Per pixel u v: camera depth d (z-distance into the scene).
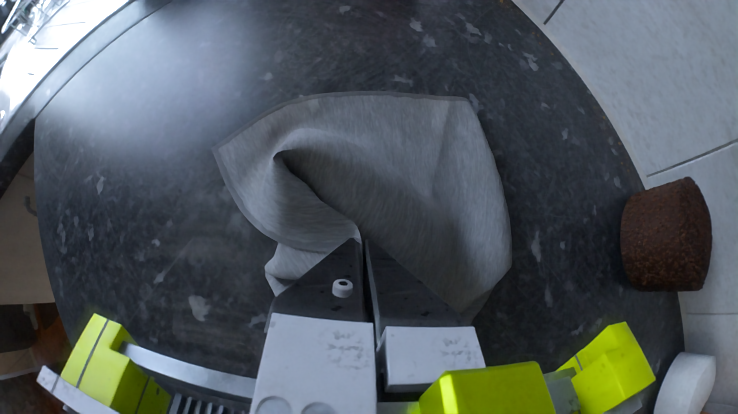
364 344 0.053
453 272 0.164
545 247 0.181
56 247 0.155
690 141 0.129
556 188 0.192
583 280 0.178
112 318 0.151
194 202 0.173
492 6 0.232
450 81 0.204
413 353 0.053
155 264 0.163
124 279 0.158
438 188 0.181
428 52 0.209
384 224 0.129
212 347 0.155
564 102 0.211
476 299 0.154
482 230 0.172
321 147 0.122
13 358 0.714
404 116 0.192
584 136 0.205
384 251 0.112
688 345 0.161
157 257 0.164
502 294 0.173
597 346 0.056
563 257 0.181
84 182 0.170
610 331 0.053
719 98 0.080
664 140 0.160
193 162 0.179
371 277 0.092
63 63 0.195
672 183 0.135
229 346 0.156
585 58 0.206
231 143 0.181
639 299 0.177
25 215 0.271
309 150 0.120
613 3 0.138
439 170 0.185
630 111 0.186
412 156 0.185
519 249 0.180
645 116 0.171
